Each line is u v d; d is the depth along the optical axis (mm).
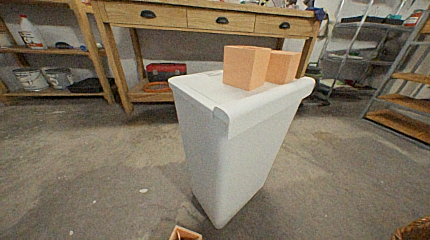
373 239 550
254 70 347
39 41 1155
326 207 646
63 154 829
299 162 876
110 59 1027
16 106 1275
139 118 1214
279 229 561
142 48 1525
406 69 1767
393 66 1158
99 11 891
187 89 354
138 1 896
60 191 643
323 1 1596
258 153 426
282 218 597
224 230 549
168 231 536
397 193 728
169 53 1592
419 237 486
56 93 1294
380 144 1082
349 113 1533
